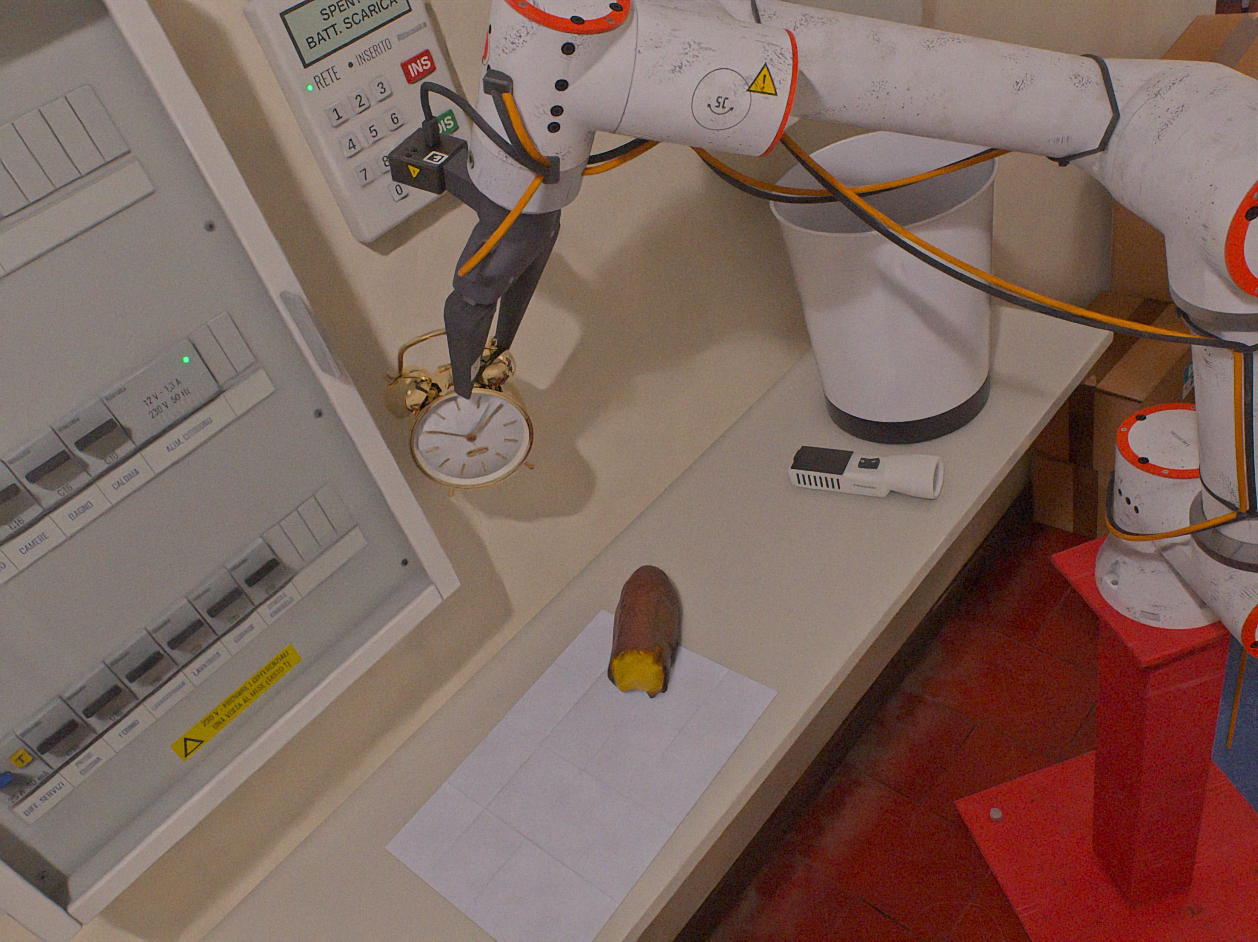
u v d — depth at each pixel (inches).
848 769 72.43
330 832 39.80
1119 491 42.23
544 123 24.15
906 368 44.44
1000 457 45.20
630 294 44.36
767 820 67.74
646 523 48.40
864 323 43.30
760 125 24.66
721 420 51.70
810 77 28.21
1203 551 36.24
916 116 29.51
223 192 26.18
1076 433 75.84
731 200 47.39
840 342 44.91
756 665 40.22
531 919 34.66
